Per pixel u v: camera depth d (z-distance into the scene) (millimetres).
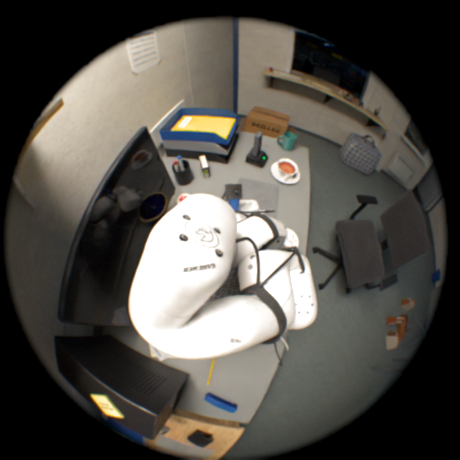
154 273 144
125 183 389
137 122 594
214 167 855
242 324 201
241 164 861
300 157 890
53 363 222
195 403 465
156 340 184
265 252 304
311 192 1670
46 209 297
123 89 390
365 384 832
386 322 1110
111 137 491
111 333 570
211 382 511
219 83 1231
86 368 222
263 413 906
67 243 426
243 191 794
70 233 437
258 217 422
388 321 1083
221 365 541
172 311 163
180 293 146
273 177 829
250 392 488
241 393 488
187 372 527
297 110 1748
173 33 298
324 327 1203
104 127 426
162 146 886
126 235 441
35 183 216
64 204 378
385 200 1676
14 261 153
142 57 324
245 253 372
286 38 659
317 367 1063
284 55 968
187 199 224
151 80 498
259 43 873
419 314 989
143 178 459
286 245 582
